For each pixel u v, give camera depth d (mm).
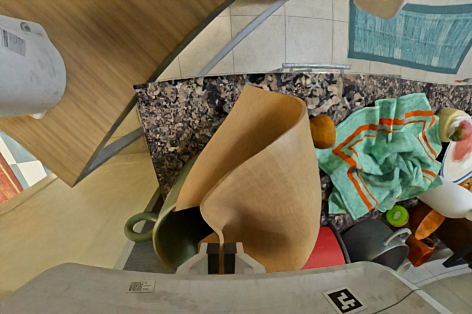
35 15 218
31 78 207
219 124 272
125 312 56
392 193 313
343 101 271
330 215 380
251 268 100
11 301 51
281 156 115
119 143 576
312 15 897
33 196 715
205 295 70
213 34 916
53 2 214
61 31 233
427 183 301
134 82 291
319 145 251
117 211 589
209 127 272
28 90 210
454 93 275
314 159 134
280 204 130
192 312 61
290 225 139
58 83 257
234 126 175
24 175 1152
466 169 359
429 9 872
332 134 236
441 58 1020
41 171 1155
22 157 1085
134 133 691
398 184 313
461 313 335
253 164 115
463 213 254
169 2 241
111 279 72
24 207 627
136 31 255
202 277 82
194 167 146
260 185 124
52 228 512
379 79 257
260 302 67
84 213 597
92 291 63
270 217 143
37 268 363
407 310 52
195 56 959
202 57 965
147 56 275
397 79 258
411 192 352
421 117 277
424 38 953
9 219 549
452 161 354
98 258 403
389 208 368
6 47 178
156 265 592
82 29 239
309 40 962
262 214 145
